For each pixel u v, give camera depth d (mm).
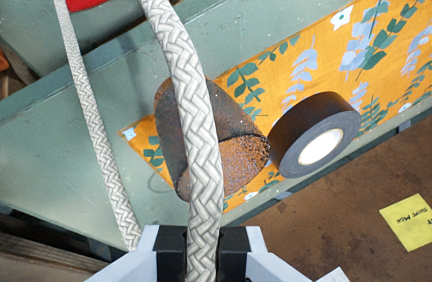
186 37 96
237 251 86
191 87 88
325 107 371
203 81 91
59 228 726
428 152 571
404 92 506
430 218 512
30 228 438
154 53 242
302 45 310
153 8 104
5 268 306
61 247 482
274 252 550
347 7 297
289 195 607
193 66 90
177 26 97
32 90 242
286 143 381
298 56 320
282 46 298
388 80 448
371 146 627
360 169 588
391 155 586
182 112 88
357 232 531
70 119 254
